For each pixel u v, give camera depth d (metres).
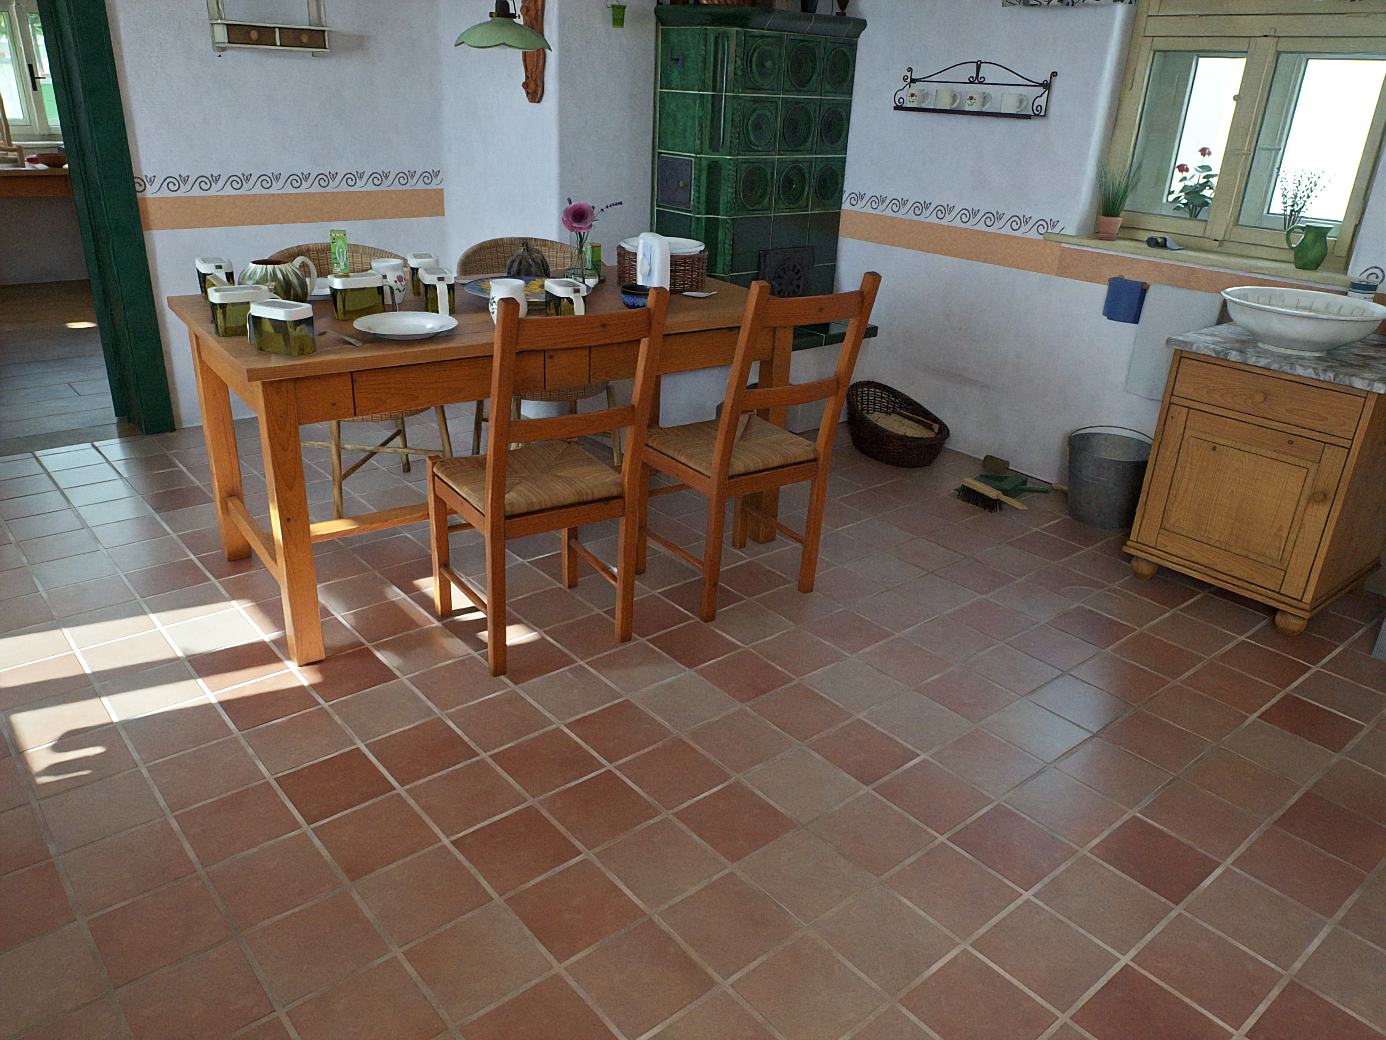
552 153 3.889
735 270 4.189
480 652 2.650
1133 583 3.197
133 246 3.791
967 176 3.969
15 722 2.285
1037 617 2.960
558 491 2.475
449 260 4.644
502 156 4.156
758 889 1.916
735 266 4.182
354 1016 1.620
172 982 1.664
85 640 2.616
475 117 4.244
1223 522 2.962
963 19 3.831
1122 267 3.587
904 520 3.582
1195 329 3.372
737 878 1.938
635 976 1.716
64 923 1.766
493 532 2.373
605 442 4.156
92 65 3.527
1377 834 2.138
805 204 4.326
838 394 2.742
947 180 4.041
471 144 4.316
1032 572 3.239
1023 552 3.377
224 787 2.114
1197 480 2.991
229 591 2.890
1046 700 2.556
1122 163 3.621
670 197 4.157
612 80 3.927
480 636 2.722
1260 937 1.858
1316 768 2.342
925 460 4.060
